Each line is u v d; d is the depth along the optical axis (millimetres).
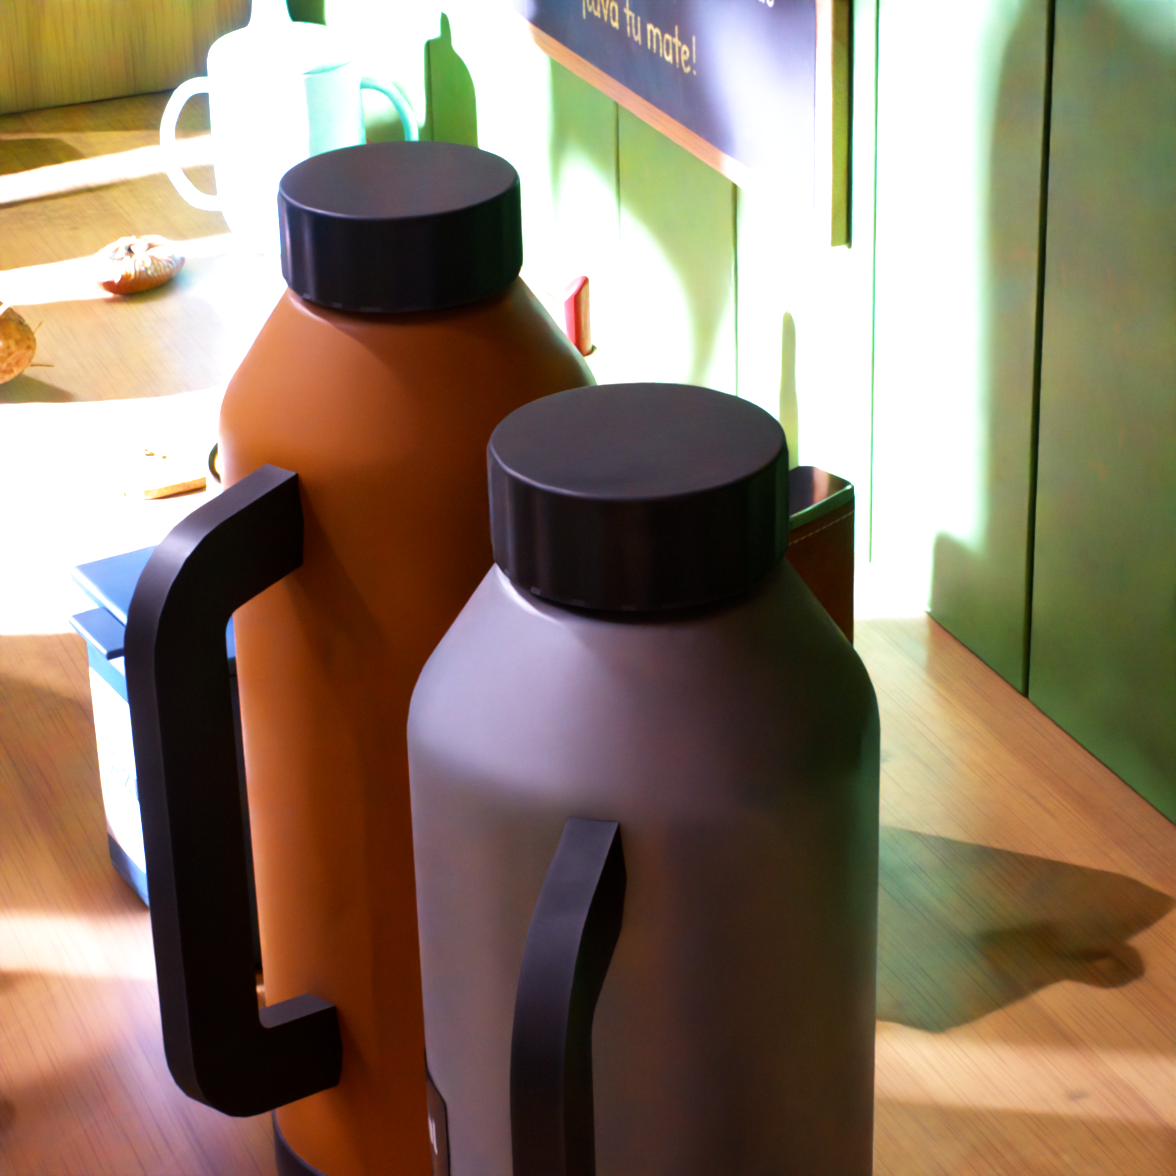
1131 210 912
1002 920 915
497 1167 603
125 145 1574
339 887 739
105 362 1317
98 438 1246
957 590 1064
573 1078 531
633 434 572
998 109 973
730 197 1174
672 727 558
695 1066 580
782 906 572
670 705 558
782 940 575
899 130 1037
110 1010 884
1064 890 929
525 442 570
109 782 928
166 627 673
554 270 1362
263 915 770
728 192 1175
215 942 712
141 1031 875
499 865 570
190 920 704
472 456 691
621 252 1290
